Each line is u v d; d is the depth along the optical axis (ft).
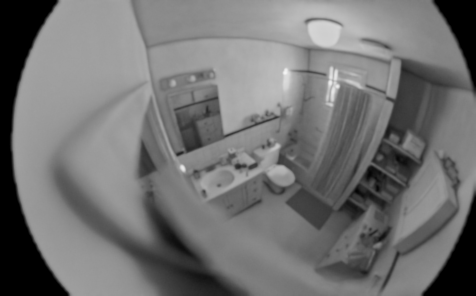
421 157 2.069
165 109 4.006
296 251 4.679
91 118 0.225
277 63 5.819
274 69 5.889
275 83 6.321
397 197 2.962
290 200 7.208
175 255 0.307
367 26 1.146
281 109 7.045
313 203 6.810
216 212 0.321
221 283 0.701
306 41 4.349
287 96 7.224
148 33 1.730
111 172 0.214
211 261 0.211
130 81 0.805
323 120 7.859
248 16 1.986
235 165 5.788
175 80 3.700
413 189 1.556
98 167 0.164
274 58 5.587
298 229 5.653
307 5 1.215
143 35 1.716
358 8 0.751
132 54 0.920
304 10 1.430
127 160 0.345
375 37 1.428
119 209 0.169
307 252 4.522
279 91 6.721
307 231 5.467
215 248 0.236
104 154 0.204
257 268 0.195
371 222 2.858
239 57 4.672
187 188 0.384
